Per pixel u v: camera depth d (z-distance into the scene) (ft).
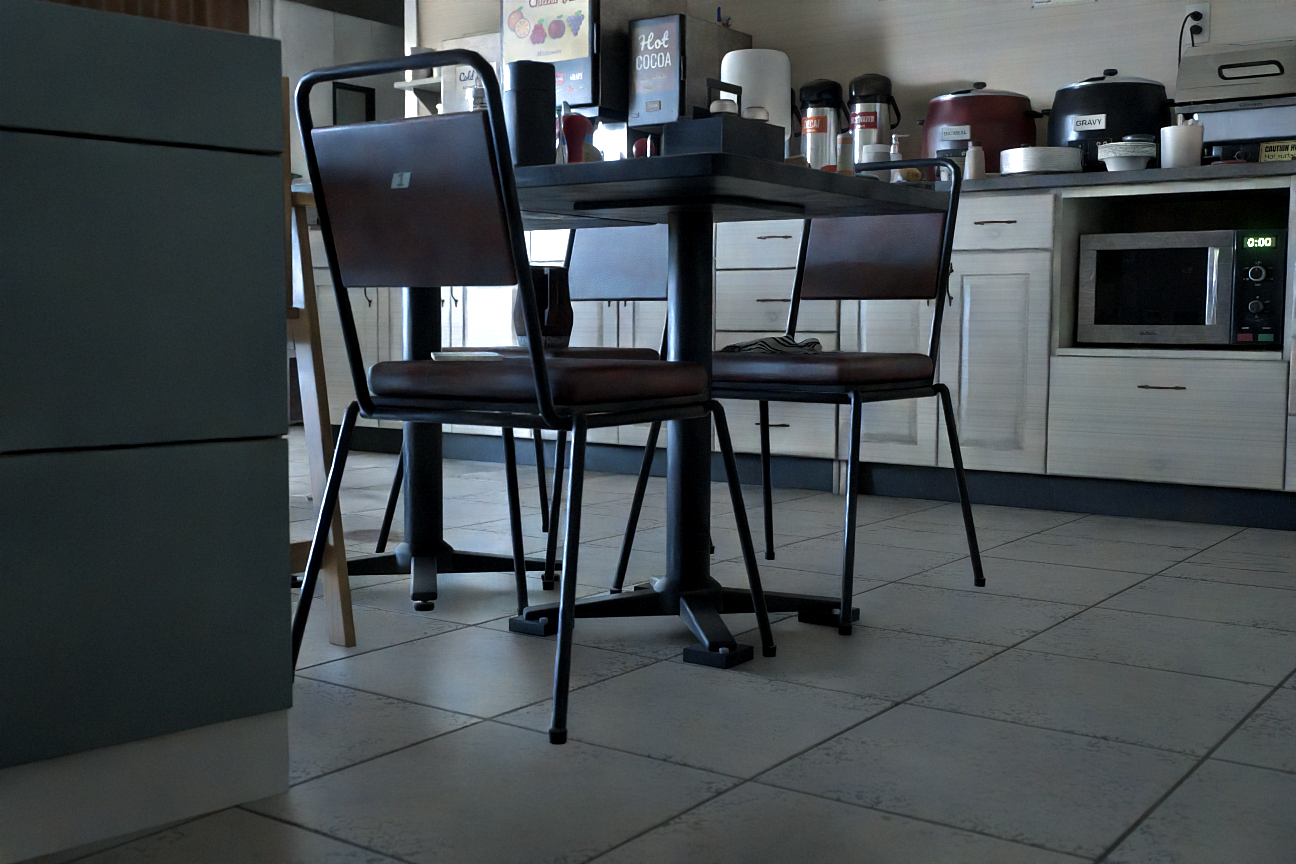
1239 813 4.862
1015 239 12.391
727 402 14.282
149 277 4.498
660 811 4.852
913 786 5.124
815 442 13.710
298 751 5.503
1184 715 6.068
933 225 9.026
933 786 5.125
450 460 16.808
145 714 4.581
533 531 11.227
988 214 12.522
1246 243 11.570
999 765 5.372
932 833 4.655
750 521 11.842
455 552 8.977
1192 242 11.824
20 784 4.366
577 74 15.389
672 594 7.619
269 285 4.797
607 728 5.832
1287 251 11.498
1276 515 11.496
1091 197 12.804
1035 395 12.375
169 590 4.612
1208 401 11.517
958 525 11.672
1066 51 14.208
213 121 4.618
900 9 15.241
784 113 8.181
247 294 4.742
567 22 15.424
